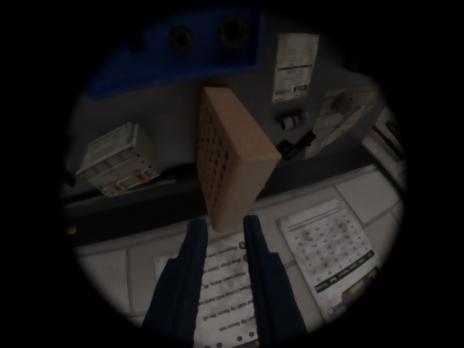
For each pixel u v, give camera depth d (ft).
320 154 2.109
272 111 1.287
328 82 1.215
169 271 0.245
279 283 0.213
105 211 1.519
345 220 1.715
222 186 0.756
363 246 1.520
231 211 0.847
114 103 0.841
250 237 0.315
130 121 0.963
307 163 2.069
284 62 0.982
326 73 1.139
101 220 1.455
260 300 0.194
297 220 1.707
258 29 0.703
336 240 1.569
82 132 0.880
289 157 1.837
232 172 0.620
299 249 1.512
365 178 2.163
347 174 2.195
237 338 1.047
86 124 0.856
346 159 2.163
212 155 0.862
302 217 1.731
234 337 1.052
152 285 1.277
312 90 1.236
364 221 1.729
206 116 0.890
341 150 2.233
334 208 1.813
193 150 1.335
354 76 1.229
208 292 1.260
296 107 1.332
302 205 1.847
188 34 0.644
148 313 0.177
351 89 1.339
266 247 0.287
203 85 0.920
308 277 1.349
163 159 1.301
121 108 0.879
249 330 1.088
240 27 0.690
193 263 0.263
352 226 1.669
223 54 0.835
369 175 2.206
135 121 0.976
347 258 1.448
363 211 1.815
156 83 0.756
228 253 1.473
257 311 0.196
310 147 1.884
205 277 1.334
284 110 1.318
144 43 0.663
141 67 0.747
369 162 2.156
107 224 1.435
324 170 2.004
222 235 1.599
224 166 0.739
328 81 1.207
